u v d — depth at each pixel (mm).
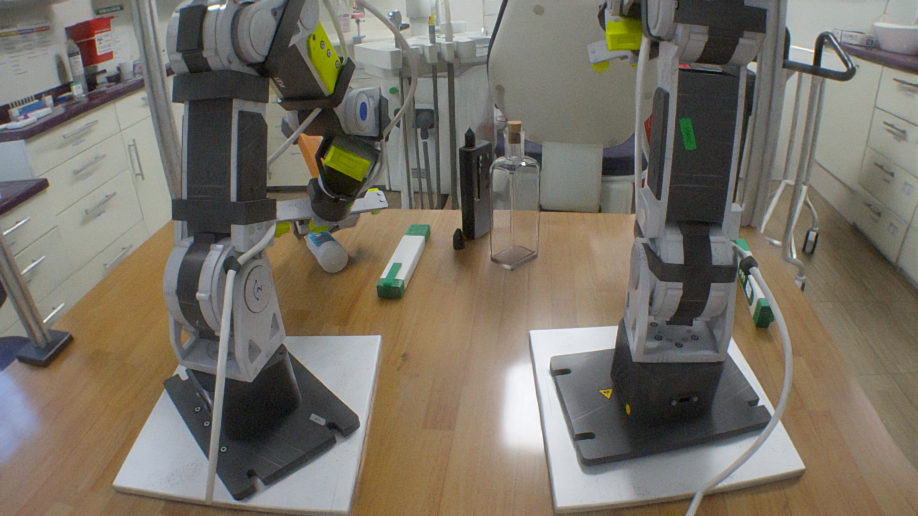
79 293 1467
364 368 507
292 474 393
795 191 1586
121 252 1745
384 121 603
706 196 359
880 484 335
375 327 581
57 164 1424
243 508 368
